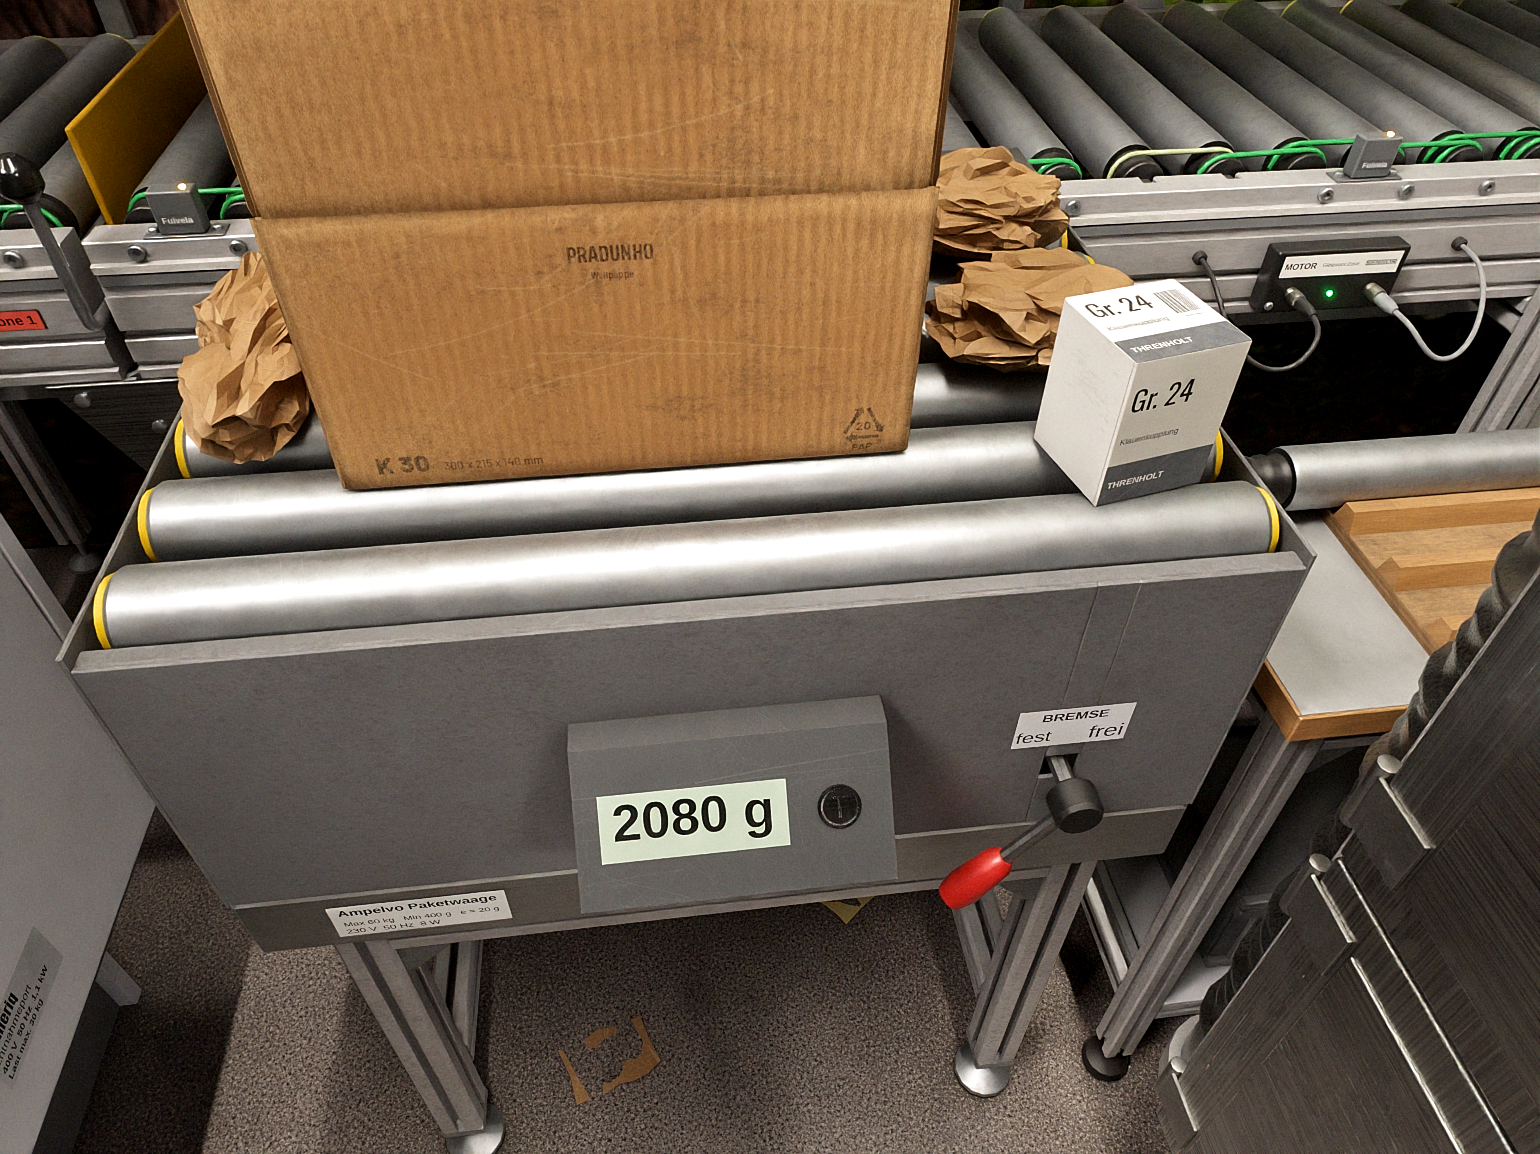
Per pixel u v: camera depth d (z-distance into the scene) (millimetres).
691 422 547
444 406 522
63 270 776
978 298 608
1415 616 727
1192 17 1194
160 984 1175
